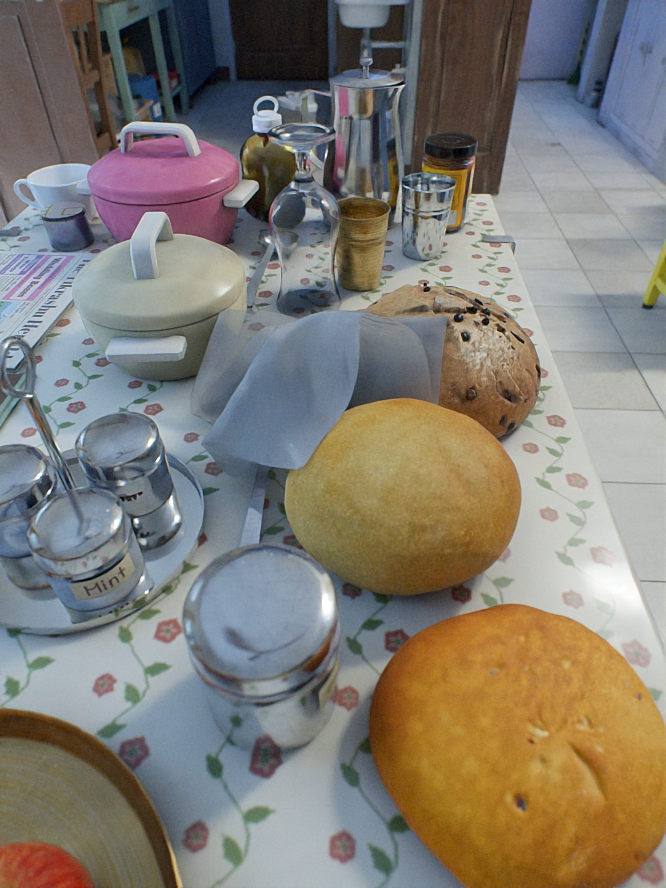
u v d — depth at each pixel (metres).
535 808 0.274
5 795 0.321
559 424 0.545
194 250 0.591
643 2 3.401
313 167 3.308
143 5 3.382
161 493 0.467
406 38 2.961
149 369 0.581
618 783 0.281
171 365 0.578
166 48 4.120
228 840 0.306
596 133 3.808
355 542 0.370
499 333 0.523
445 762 0.292
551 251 2.531
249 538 0.444
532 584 0.418
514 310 0.699
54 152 1.980
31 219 0.925
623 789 0.280
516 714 0.301
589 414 1.723
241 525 0.461
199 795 0.321
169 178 0.731
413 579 0.371
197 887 0.291
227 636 0.284
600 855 0.268
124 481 0.435
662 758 0.295
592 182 3.146
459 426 0.416
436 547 0.365
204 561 0.436
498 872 0.269
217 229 0.795
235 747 0.339
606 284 2.307
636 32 3.490
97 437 0.438
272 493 0.486
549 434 0.535
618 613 0.400
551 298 2.231
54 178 0.908
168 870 0.285
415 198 0.742
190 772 0.330
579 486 0.487
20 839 0.305
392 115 0.795
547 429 0.540
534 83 4.883
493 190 2.996
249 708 0.294
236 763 0.333
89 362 0.630
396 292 0.580
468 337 0.507
